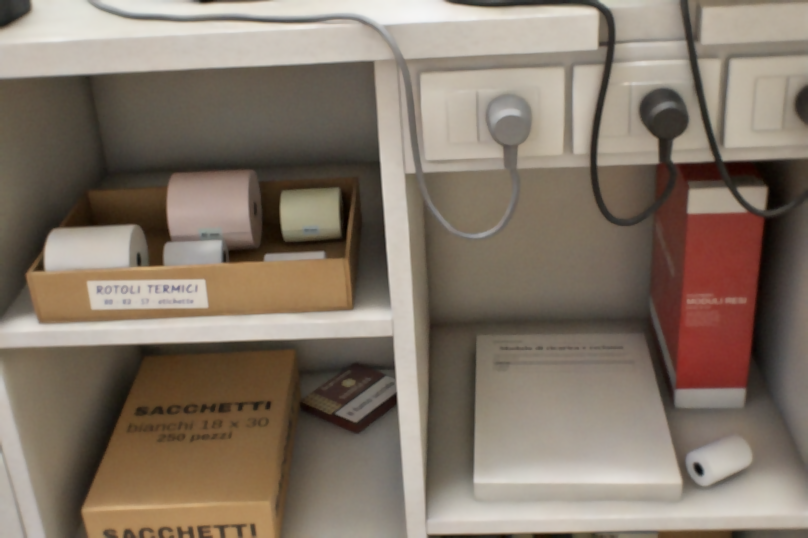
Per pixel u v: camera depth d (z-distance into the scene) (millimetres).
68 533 1196
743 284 1166
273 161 1356
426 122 895
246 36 864
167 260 1059
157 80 1315
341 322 995
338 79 1304
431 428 1241
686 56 868
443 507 1115
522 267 1409
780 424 1207
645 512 1089
